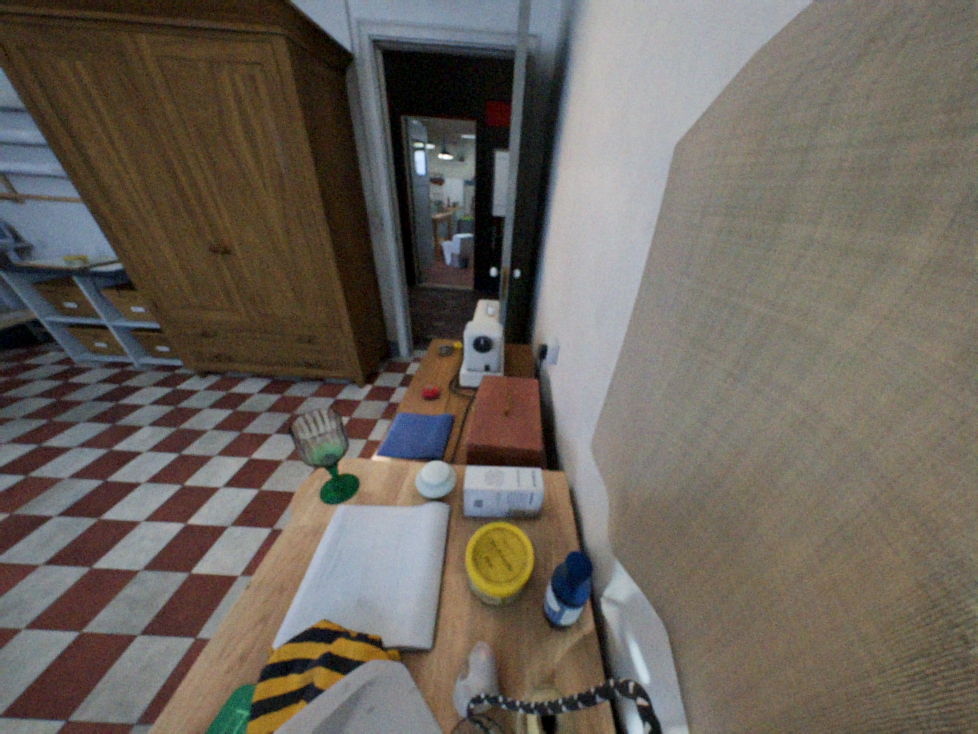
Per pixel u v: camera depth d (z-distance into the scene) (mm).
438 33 1666
